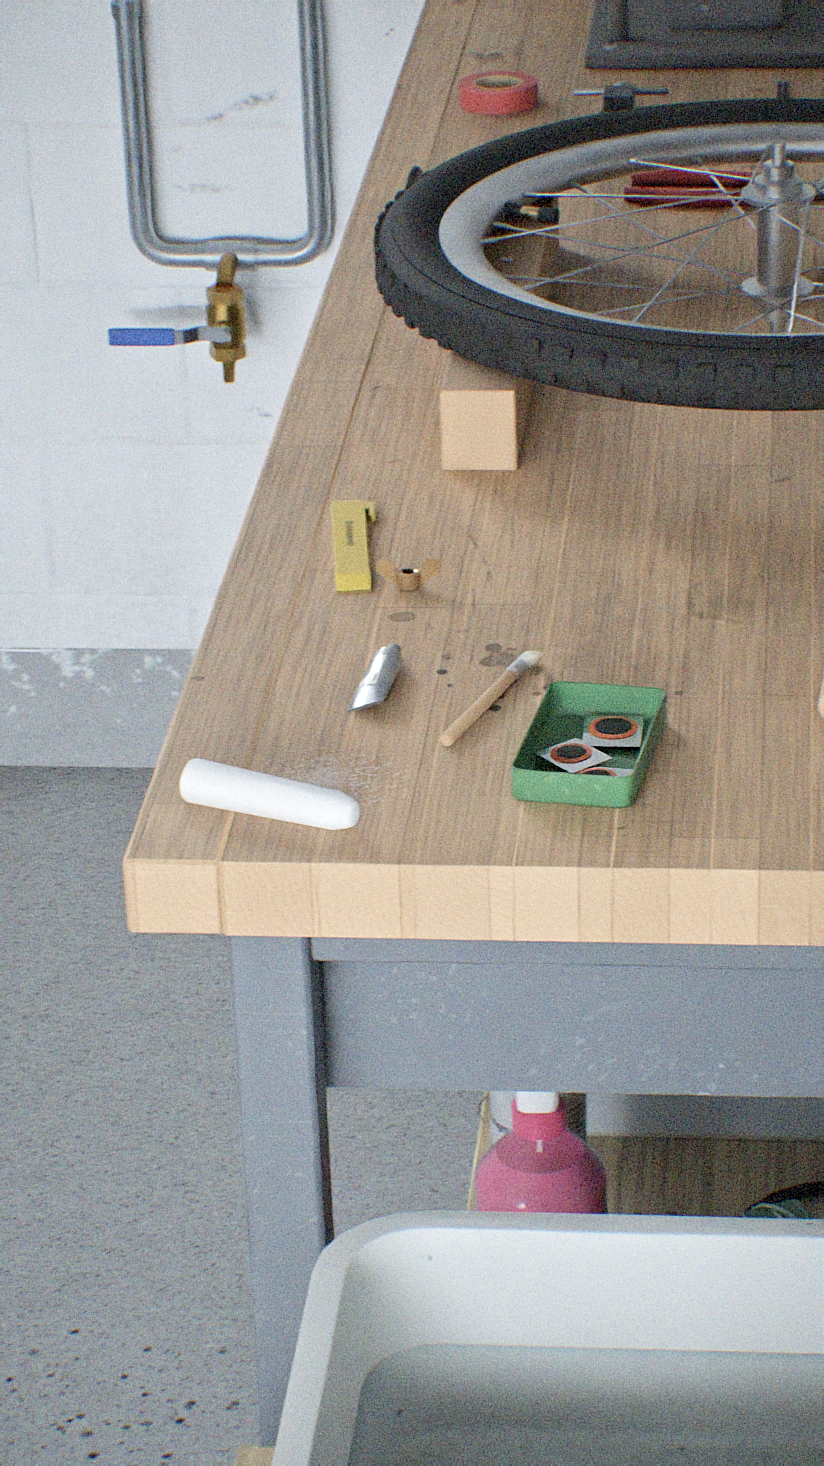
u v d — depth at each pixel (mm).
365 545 2052
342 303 2426
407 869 1734
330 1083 1888
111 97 3469
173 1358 2872
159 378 3593
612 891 1728
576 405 2248
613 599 1992
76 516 3668
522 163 2409
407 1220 1770
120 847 3631
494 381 2151
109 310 3568
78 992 3382
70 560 3691
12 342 3591
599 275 2457
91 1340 2897
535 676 1910
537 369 2120
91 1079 3246
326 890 1743
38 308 3573
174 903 1755
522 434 2196
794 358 2066
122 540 3675
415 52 2947
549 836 1753
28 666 3748
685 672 1908
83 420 3620
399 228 2275
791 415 2221
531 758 1821
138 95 3425
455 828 1763
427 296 2185
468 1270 1771
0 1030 3326
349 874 1738
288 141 3473
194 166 3493
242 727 1869
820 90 2816
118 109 3473
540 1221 1765
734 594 1992
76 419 3620
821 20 2946
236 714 1882
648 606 1982
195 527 3660
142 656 3729
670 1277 1761
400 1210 3045
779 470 2145
